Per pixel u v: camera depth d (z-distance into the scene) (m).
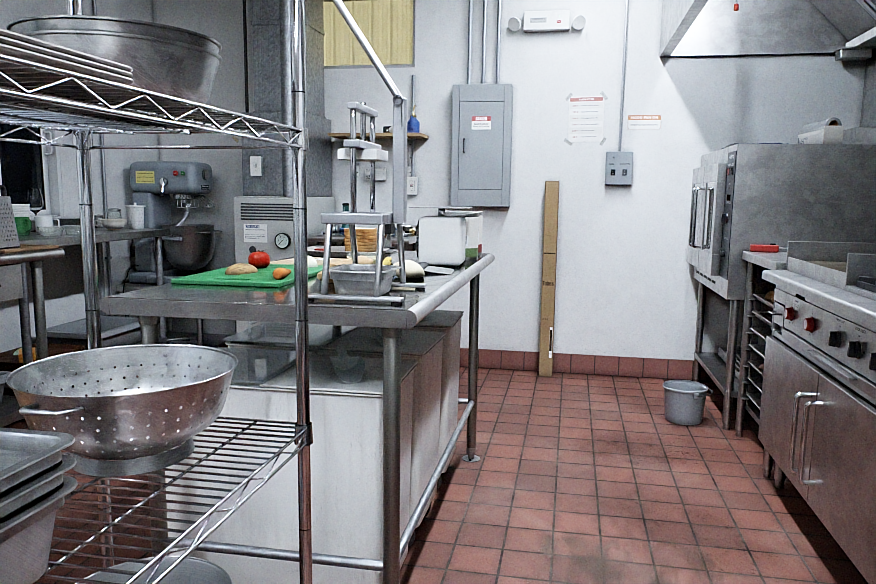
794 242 2.681
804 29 3.964
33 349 3.364
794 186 3.217
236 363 1.163
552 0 4.218
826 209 3.206
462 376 4.398
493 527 2.405
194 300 1.570
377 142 4.535
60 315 3.953
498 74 4.287
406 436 1.938
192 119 1.050
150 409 0.997
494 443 3.219
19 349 3.451
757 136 4.115
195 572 1.323
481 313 4.567
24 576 0.744
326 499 1.759
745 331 3.279
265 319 1.545
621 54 4.189
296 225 1.237
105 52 0.944
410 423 1.982
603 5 4.169
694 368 4.284
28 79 0.699
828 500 2.044
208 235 4.472
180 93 1.028
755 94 4.085
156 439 1.023
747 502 2.631
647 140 4.230
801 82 4.032
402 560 1.984
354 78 4.504
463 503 2.589
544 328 4.379
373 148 1.668
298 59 1.196
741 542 2.324
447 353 2.572
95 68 0.782
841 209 3.194
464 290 4.567
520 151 4.377
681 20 3.298
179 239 4.321
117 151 4.389
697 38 4.073
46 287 3.839
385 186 4.566
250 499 1.797
